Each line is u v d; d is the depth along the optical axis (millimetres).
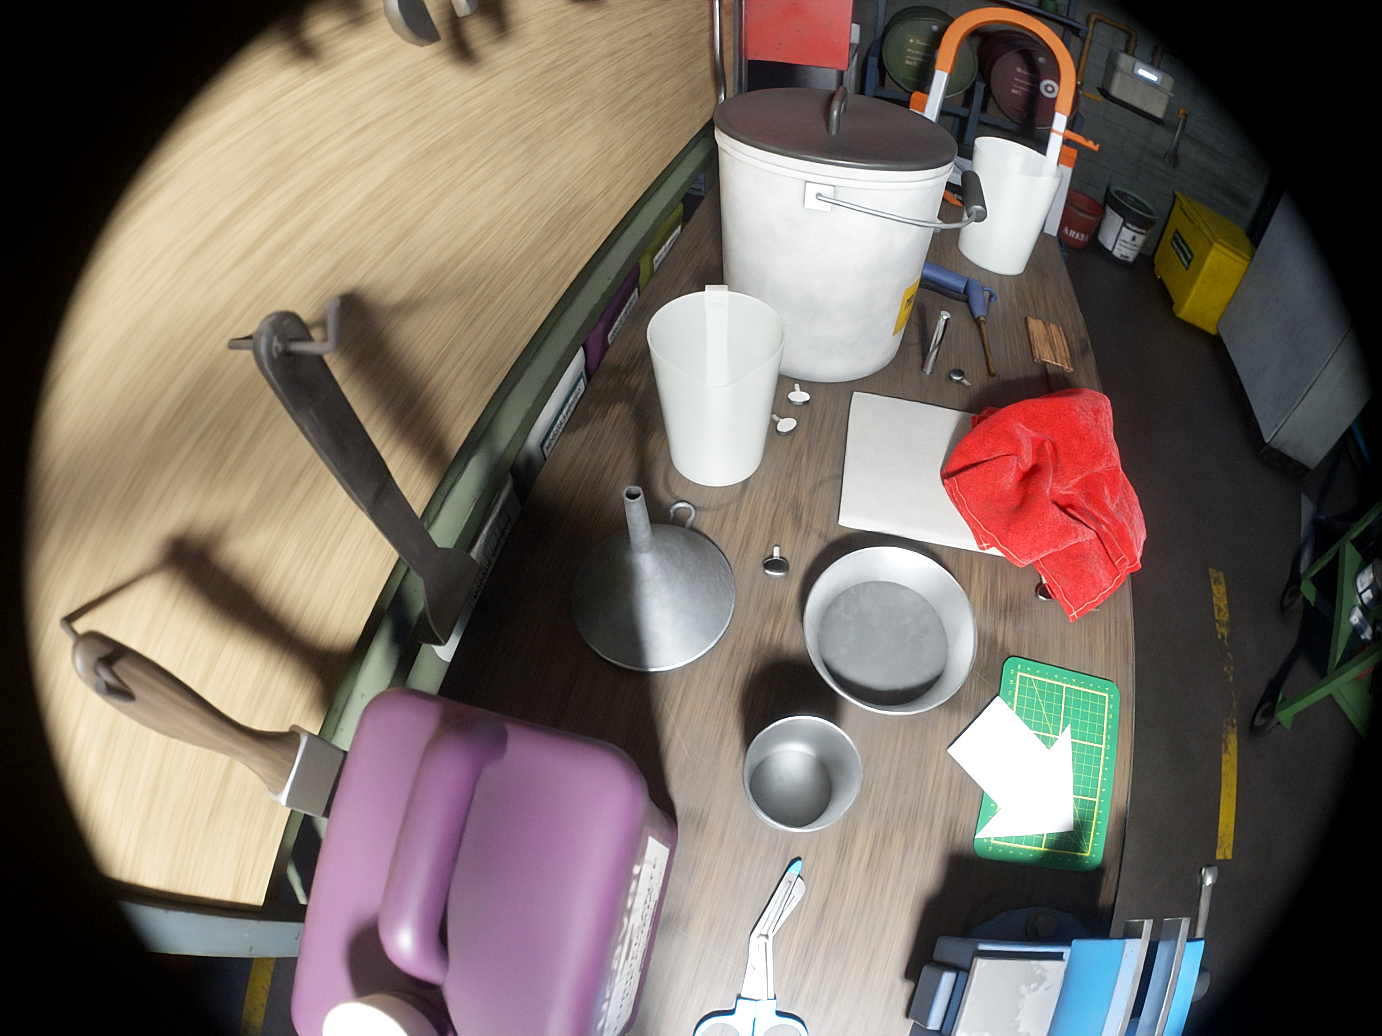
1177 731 1268
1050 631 508
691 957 382
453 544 505
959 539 548
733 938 390
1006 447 546
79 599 135
